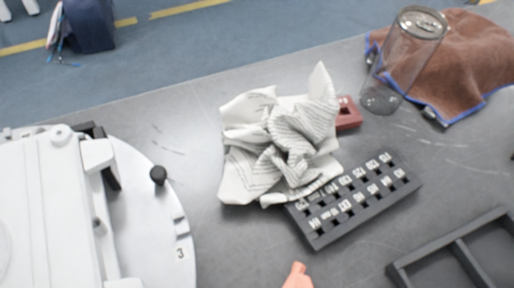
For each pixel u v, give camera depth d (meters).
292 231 0.446
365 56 0.609
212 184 0.481
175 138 0.520
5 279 0.305
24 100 1.627
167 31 1.873
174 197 0.441
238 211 0.461
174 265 0.397
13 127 1.546
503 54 0.522
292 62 0.601
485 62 0.521
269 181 0.453
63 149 0.378
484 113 0.545
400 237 0.441
